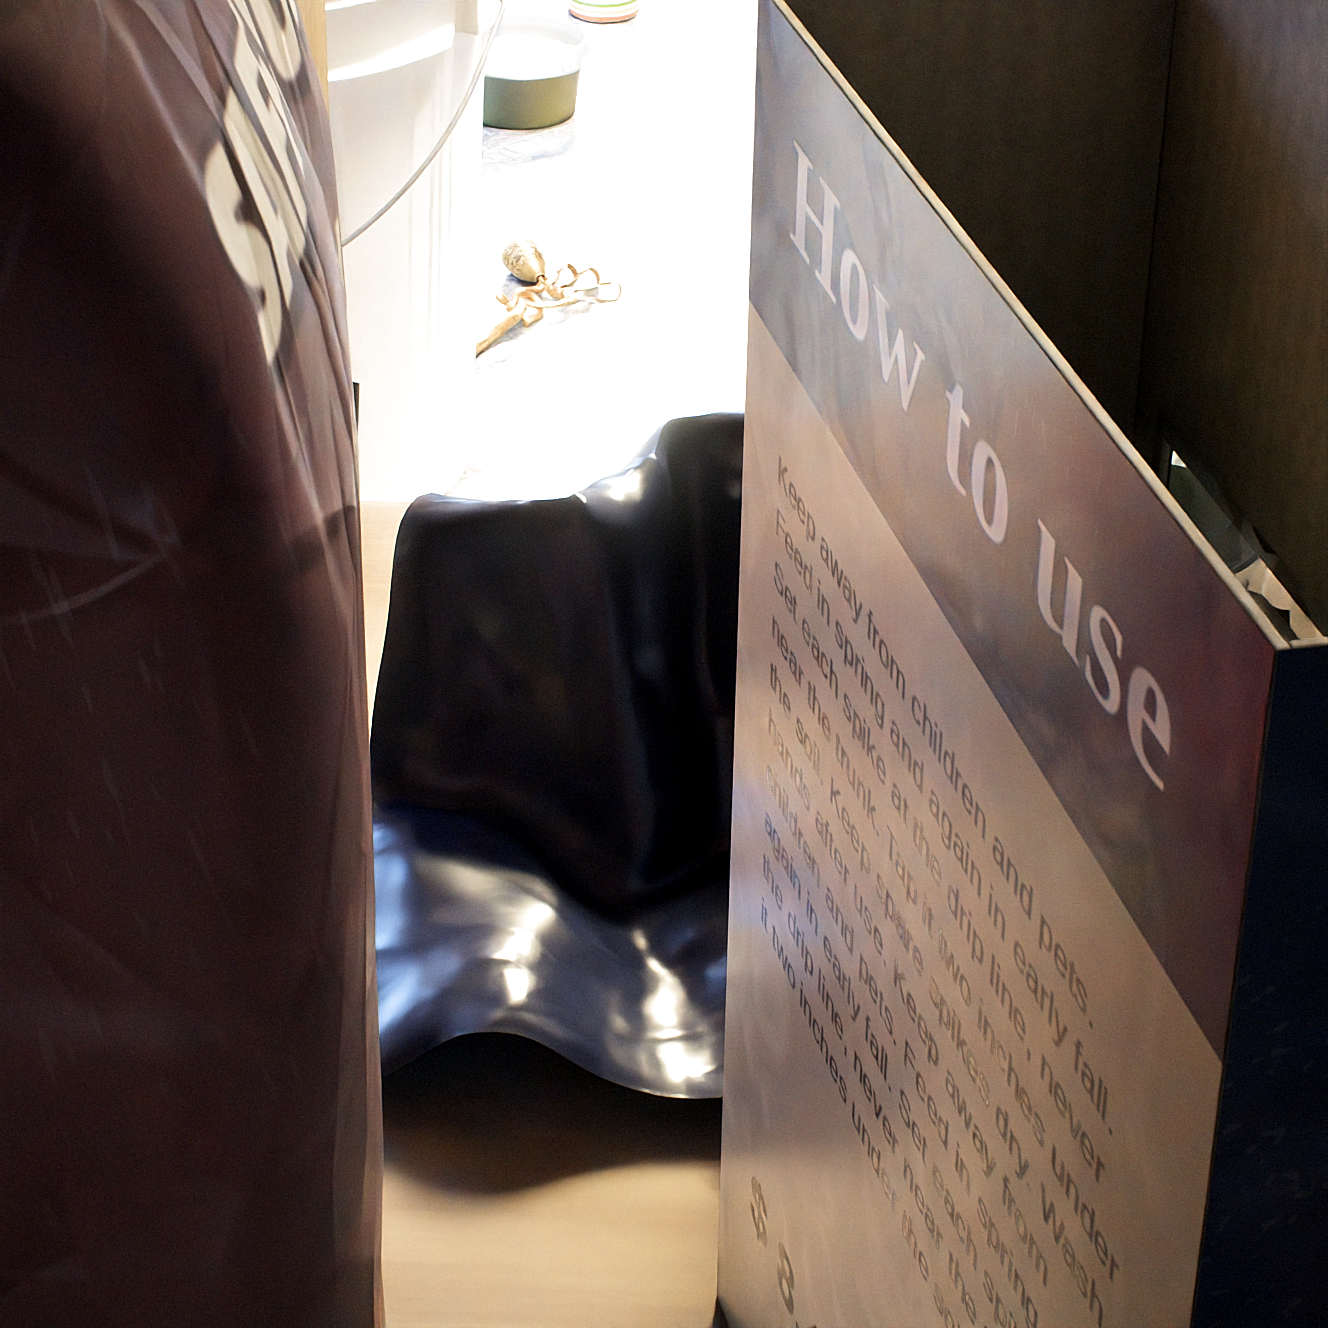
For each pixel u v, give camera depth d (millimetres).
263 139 343
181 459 305
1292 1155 340
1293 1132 338
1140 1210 360
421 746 698
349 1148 367
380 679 701
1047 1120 389
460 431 1847
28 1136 338
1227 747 322
